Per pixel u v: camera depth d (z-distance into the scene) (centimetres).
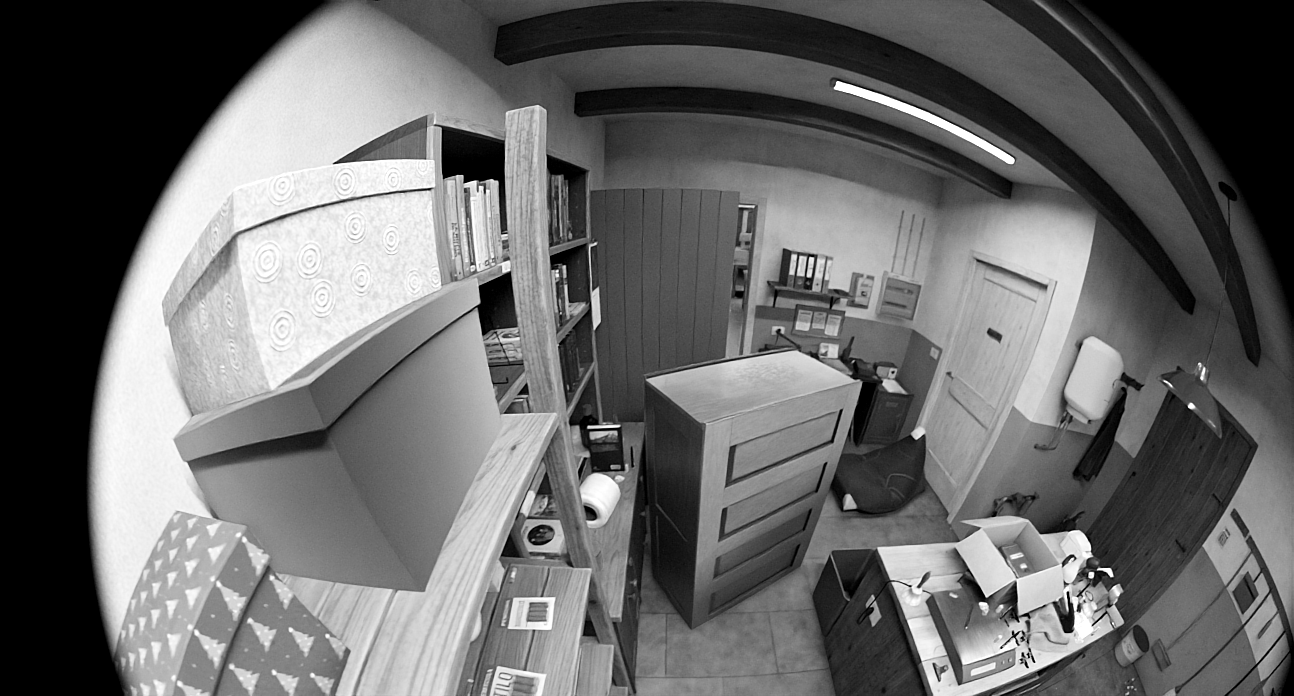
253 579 12.0
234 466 15.5
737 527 168.5
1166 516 139.3
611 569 128.8
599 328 190.5
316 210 12.3
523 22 43.5
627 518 148.4
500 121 76.2
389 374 23.4
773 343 337.0
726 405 130.7
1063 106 34.4
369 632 23.9
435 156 34.0
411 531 27.2
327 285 16.8
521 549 92.9
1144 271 98.7
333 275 17.1
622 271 171.0
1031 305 174.4
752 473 150.9
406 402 26.4
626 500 156.4
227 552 10.0
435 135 31.3
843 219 258.1
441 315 30.1
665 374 148.5
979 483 242.8
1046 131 57.3
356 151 26.8
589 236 136.9
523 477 41.9
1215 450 83.2
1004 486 223.9
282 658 13.4
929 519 282.3
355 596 26.2
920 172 219.4
